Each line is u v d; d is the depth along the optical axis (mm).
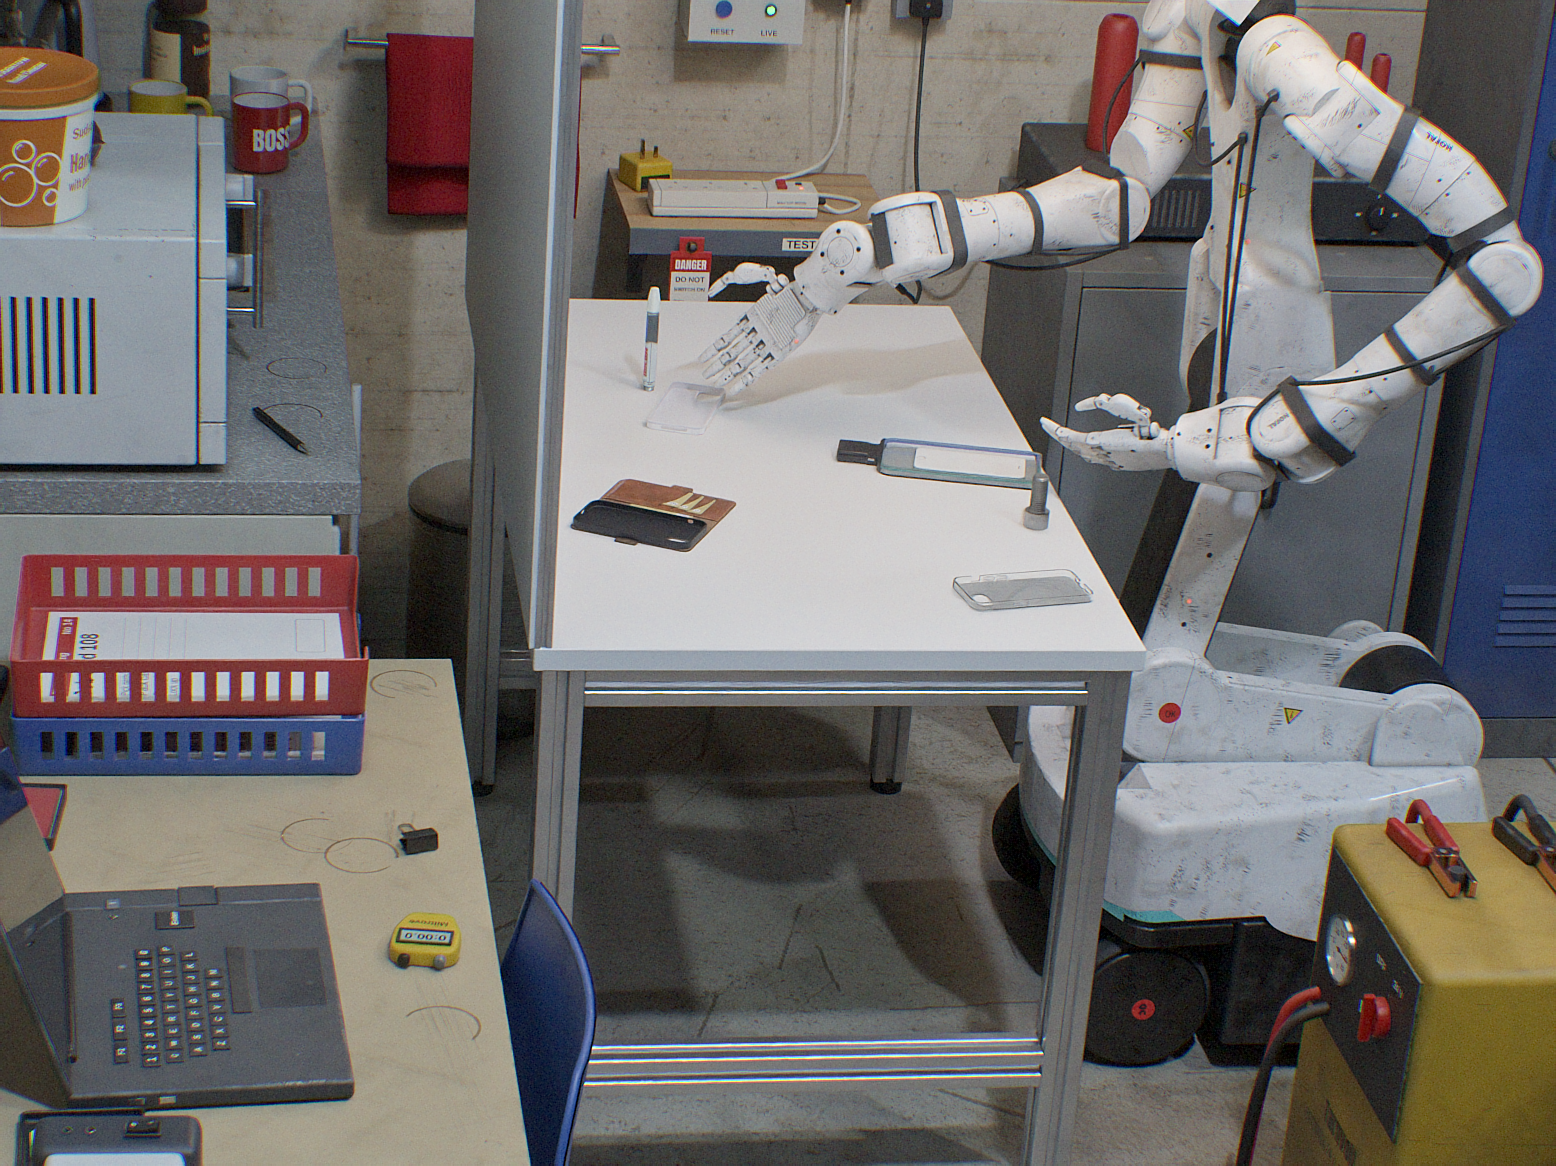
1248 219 4029
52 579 3560
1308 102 3765
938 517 3974
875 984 4434
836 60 5020
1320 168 4913
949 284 5202
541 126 3434
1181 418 3950
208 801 3222
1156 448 3956
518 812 4804
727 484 4021
